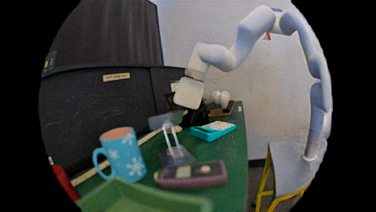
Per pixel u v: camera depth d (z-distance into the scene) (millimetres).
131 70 489
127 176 253
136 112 505
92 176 257
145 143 505
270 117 1023
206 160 329
